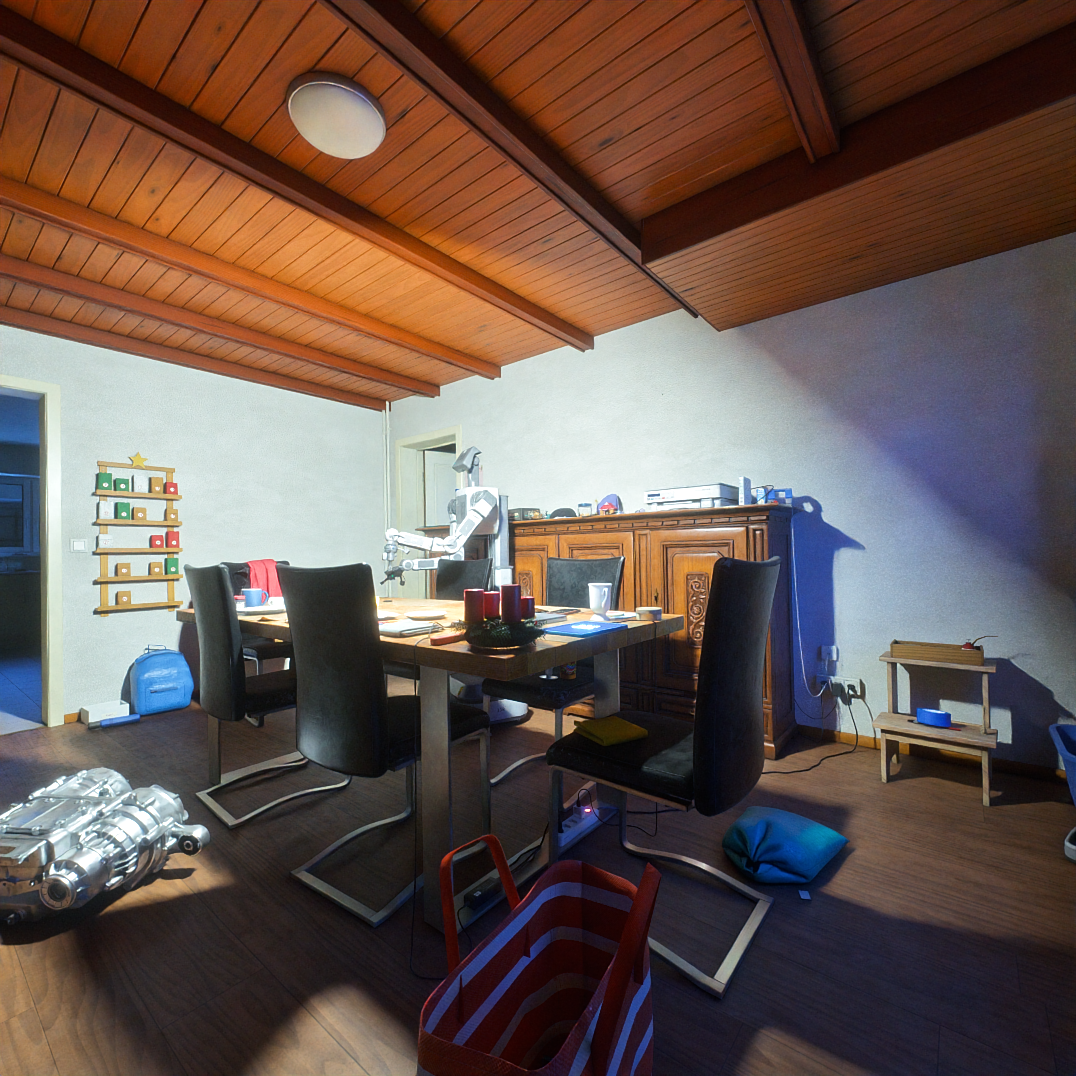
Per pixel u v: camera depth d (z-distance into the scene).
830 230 2.133
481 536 3.707
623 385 3.503
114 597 3.486
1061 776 2.200
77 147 1.896
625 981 0.700
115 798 1.637
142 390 3.630
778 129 1.874
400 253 2.466
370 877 1.641
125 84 1.612
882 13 1.475
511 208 2.274
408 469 5.066
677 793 1.231
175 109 1.714
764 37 1.449
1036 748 2.256
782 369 2.885
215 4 1.417
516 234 2.460
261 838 1.883
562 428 3.817
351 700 1.474
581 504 3.394
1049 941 1.323
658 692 2.883
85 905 1.533
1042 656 2.243
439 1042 0.668
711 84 1.689
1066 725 2.140
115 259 2.601
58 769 2.549
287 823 1.986
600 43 1.546
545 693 2.051
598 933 1.029
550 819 1.464
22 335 3.171
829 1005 1.150
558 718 2.020
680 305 3.017
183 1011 1.166
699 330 3.176
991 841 1.776
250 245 2.506
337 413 4.758
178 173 2.032
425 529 3.982
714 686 1.199
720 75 1.657
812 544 2.795
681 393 3.249
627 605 2.981
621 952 0.707
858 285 2.584
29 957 1.334
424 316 3.282
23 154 1.923
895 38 1.548
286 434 4.396
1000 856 1.689
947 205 1.991
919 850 1.731
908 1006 1.143
